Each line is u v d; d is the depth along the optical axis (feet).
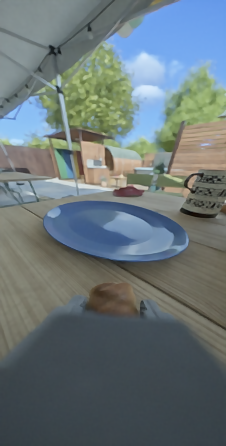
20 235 0.740
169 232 0.760
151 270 0.516
